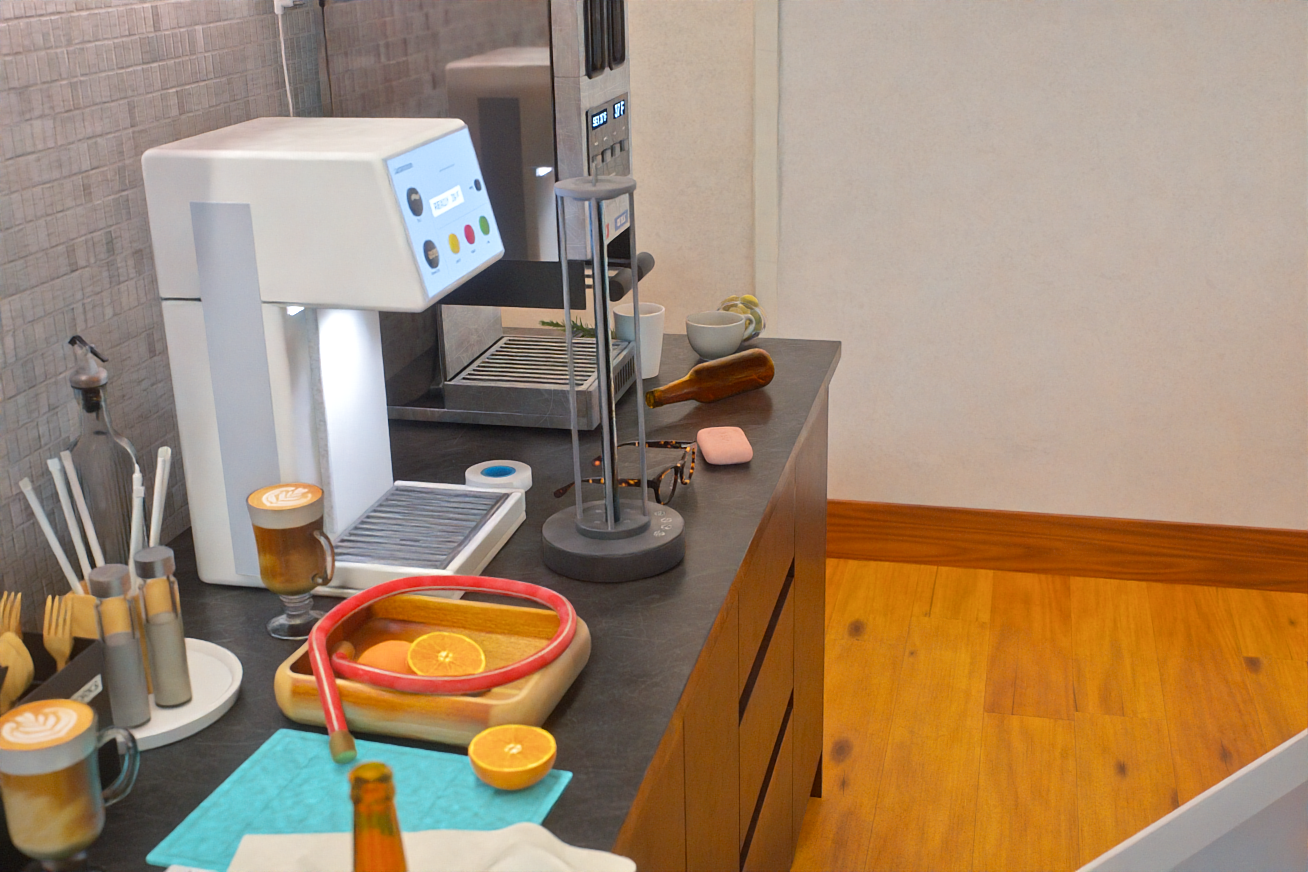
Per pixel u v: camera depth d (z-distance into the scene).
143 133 1.692
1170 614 3.486
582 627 1.445
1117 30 3.281
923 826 2.716
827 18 3.416
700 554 1.719
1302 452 3.482
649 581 1.654
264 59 1.948
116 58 1.634
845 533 3.795
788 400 2.237
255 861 1.174
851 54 3.429
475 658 1.398
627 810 1.238
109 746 1.286
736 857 1.903
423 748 1.337
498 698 1.387
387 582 1.508
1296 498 3.520
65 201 1.562
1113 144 3.360
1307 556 3.540
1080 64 3.321
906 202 3.509
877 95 3.445
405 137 1.550
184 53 1.764
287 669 1.375
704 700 1.635
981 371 3.597
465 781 1.278
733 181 3.684
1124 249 3.428
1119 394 3.538
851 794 2.818
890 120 3.456
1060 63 3.330
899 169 3.488
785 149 3.534
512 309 3.931
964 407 3.635
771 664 2.101
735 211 3.707
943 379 3.625
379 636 1.511
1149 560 3.633
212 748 1.345
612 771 1.294
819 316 3.646
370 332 1.756
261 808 1.247
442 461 2.026
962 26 3.353
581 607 1.597
